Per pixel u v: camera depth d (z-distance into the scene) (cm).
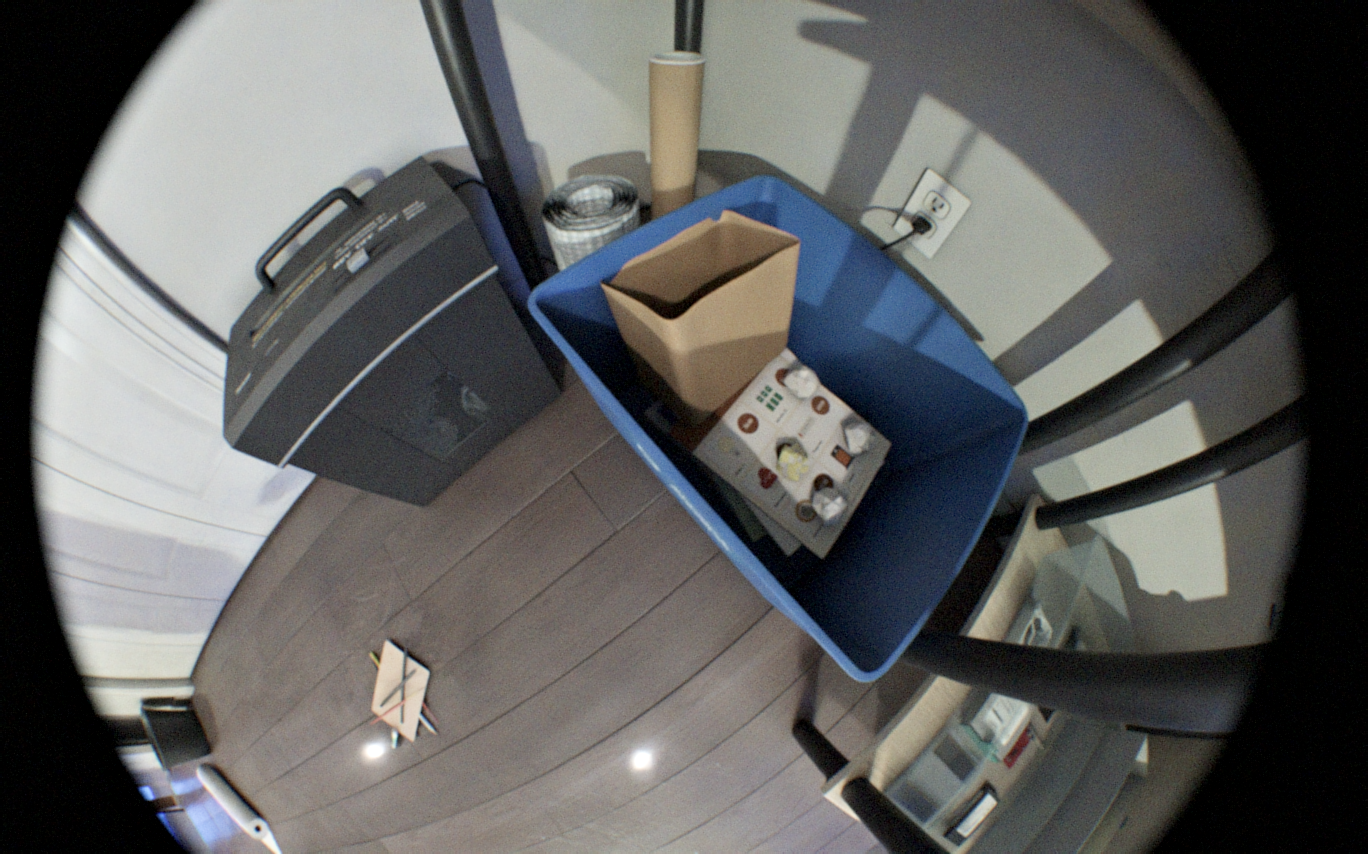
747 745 43.4
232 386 18.4
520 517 55.4
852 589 37.7
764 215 47.8
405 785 34.9
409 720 40.3
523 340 44.5
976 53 13.8
